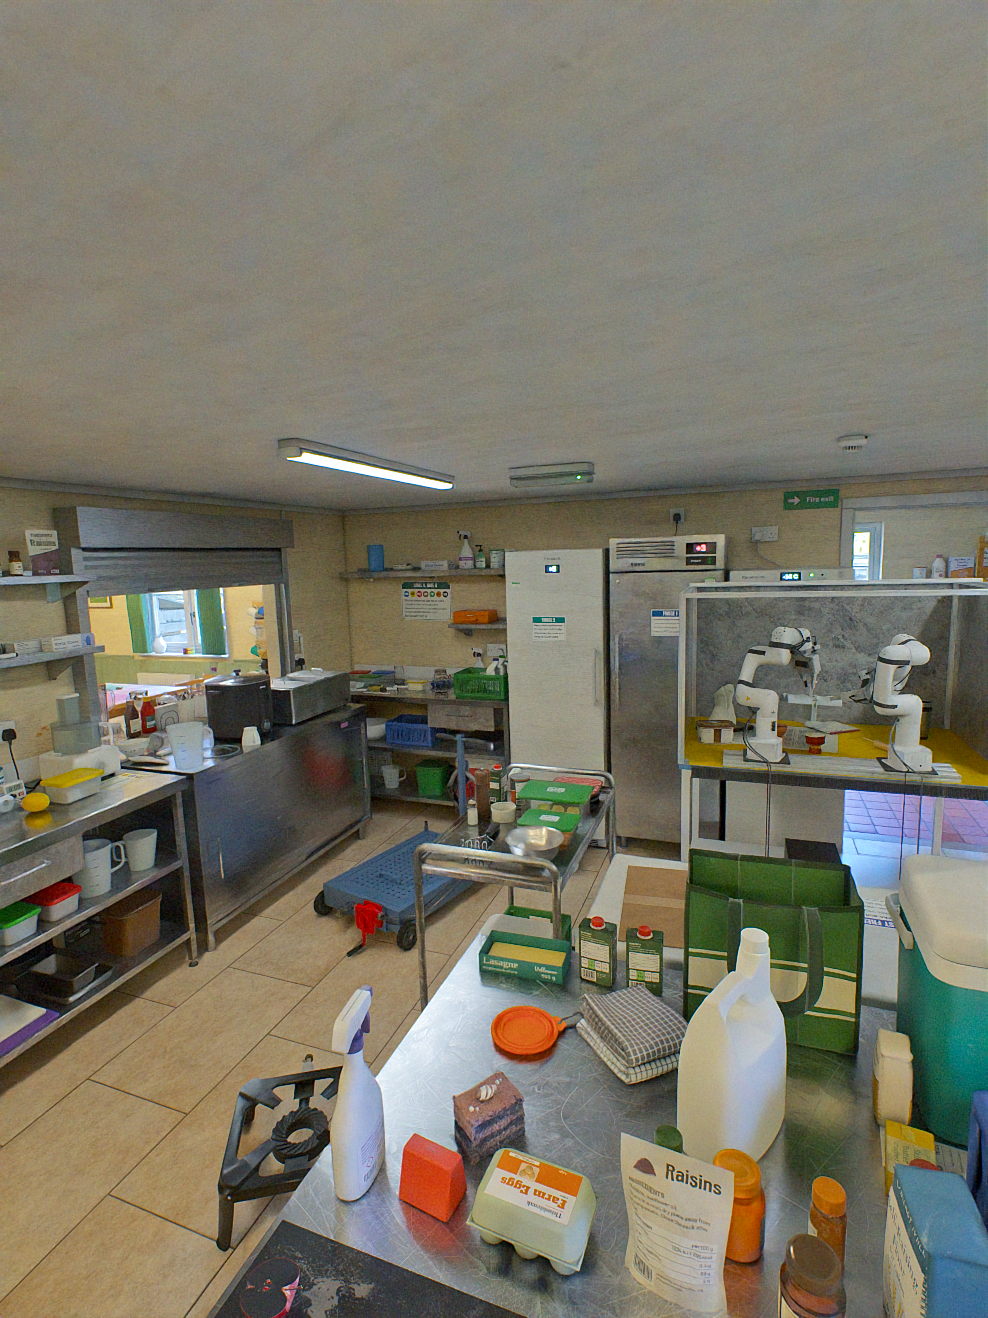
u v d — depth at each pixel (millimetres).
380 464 2635
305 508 4732
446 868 2010
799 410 1986
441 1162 945
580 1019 1329
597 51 543
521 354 1348
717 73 572
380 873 3475
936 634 3241
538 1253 854
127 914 2811
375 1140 994
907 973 1171
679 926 1730
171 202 746
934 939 1013
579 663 3990
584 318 1154
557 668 4045
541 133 646
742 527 4172
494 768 2534
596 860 4008
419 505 4930
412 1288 847
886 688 2554
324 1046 2540
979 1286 675
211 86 568
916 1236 717
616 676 3849
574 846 2119
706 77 577
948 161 715
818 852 3251
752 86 590
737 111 623
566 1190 897
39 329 1122
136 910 2845
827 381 1649
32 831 2387
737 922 1174
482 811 2368
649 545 3739
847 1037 1208
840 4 504
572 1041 1269
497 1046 1263
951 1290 682
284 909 3558
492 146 663
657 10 504
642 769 3933
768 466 3311
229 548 4002
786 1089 1140
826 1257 775
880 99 612
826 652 3418
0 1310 1665
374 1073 2397
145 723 3741
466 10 498
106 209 756
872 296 1096
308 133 634
